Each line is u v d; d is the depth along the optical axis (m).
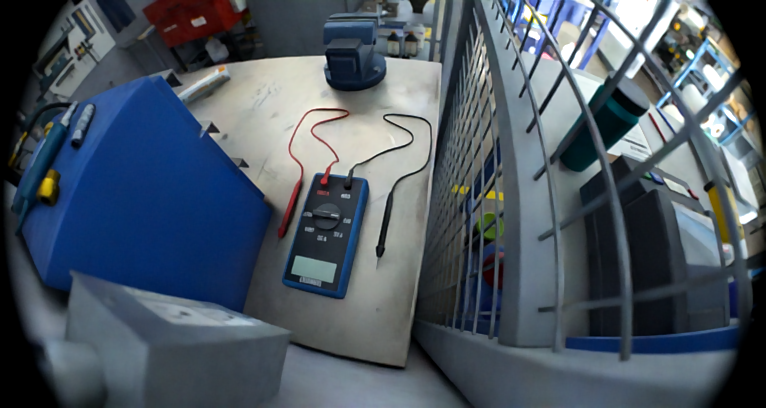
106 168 0.104
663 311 0.139
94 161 0.092
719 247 0.139
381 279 0.321
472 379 0.153
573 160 0.341
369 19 0.384
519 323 0.132
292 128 0.435
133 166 0.128
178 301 0.109
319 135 0.424
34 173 0.076
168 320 0.071
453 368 0.207
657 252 0.166
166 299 0.100
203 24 1.182
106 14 0.763
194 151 0.192
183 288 0.193
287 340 0.144
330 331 0.294
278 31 1.475
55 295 0.071
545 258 0.147
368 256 0.334
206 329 0.083
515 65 0.223
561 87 0.455
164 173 0.161
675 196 0.193
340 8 1.292
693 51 1.360
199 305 0.125
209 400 0.066
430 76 0.486
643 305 0.170
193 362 0.062
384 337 0.290
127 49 1.129
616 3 1.507
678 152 0.388
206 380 0.067
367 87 0.468
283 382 0.155
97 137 0.096
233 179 0.260
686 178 0.353
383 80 0.483
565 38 2.280
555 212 0.132
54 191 0.072
